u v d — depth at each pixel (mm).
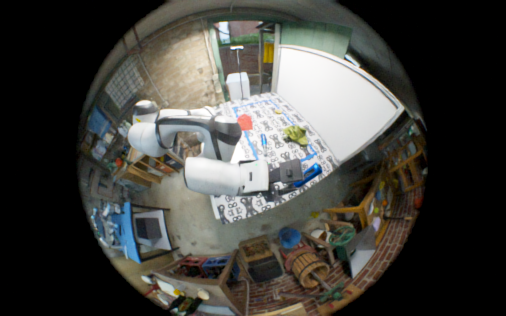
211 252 945
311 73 567
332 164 680
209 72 861
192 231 1102
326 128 721
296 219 1177
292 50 552
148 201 1267
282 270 637
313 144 786
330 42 251
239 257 924
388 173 444
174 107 1029
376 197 413
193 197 1391
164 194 1386
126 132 651
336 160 685
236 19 327
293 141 807
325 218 1106
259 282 535
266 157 744
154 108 229
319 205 1232
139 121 183
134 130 145
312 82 619
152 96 689
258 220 1219
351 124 452
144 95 593
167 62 476
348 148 543
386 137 1359
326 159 707
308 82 661
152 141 173
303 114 954
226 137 208
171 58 465
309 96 747
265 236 1020
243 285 534
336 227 850
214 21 284
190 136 1637
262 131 872
